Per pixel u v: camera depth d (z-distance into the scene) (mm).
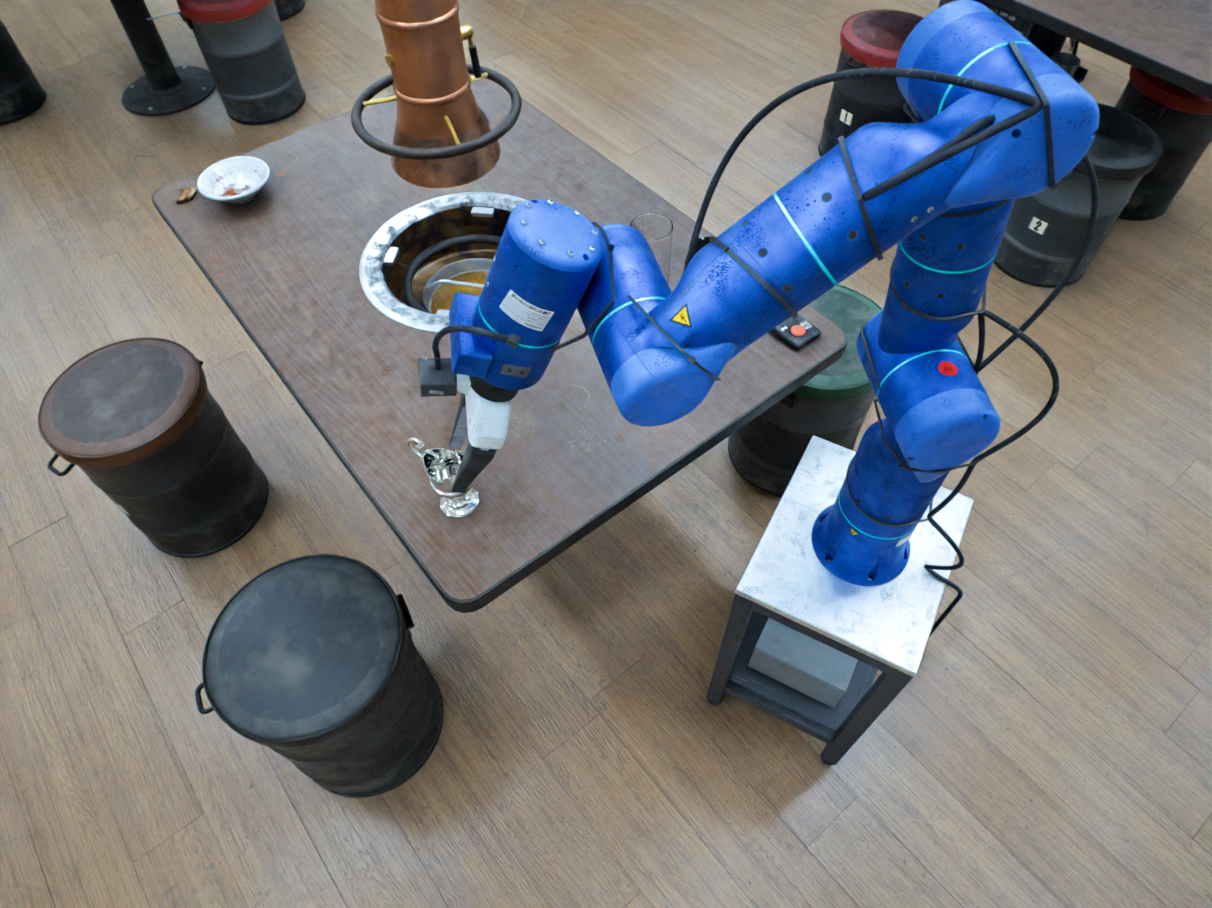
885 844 1513
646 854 1509
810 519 1310
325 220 1517
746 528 1934
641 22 3458
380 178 1595
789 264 690
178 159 2890
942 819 1538
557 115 3022
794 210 682
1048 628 1770
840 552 1224
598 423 1215
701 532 1929
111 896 1470
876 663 1192
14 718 1672
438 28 1066
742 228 711
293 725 1220
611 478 1155
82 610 1822
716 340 734
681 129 2956
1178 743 1615
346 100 3109
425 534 1103
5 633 1788
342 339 1328
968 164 641
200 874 1493
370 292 1391
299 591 1349
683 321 728
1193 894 1450
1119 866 1481
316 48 3363
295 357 1305
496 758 1618
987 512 1952
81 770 1608
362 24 3483
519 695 1695
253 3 2697
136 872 1495
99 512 1980
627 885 1478
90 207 2727
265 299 1388
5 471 2059
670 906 1456
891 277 906
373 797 1575
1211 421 2114
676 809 1558
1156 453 2053
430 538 1099
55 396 1621
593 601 1824
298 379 1276
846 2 3558
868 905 1452
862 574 1226
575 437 1200
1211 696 1671
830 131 2735
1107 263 2495
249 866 1501
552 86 3148
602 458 1176
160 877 1489
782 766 1602
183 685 1714
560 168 1607
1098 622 1777
